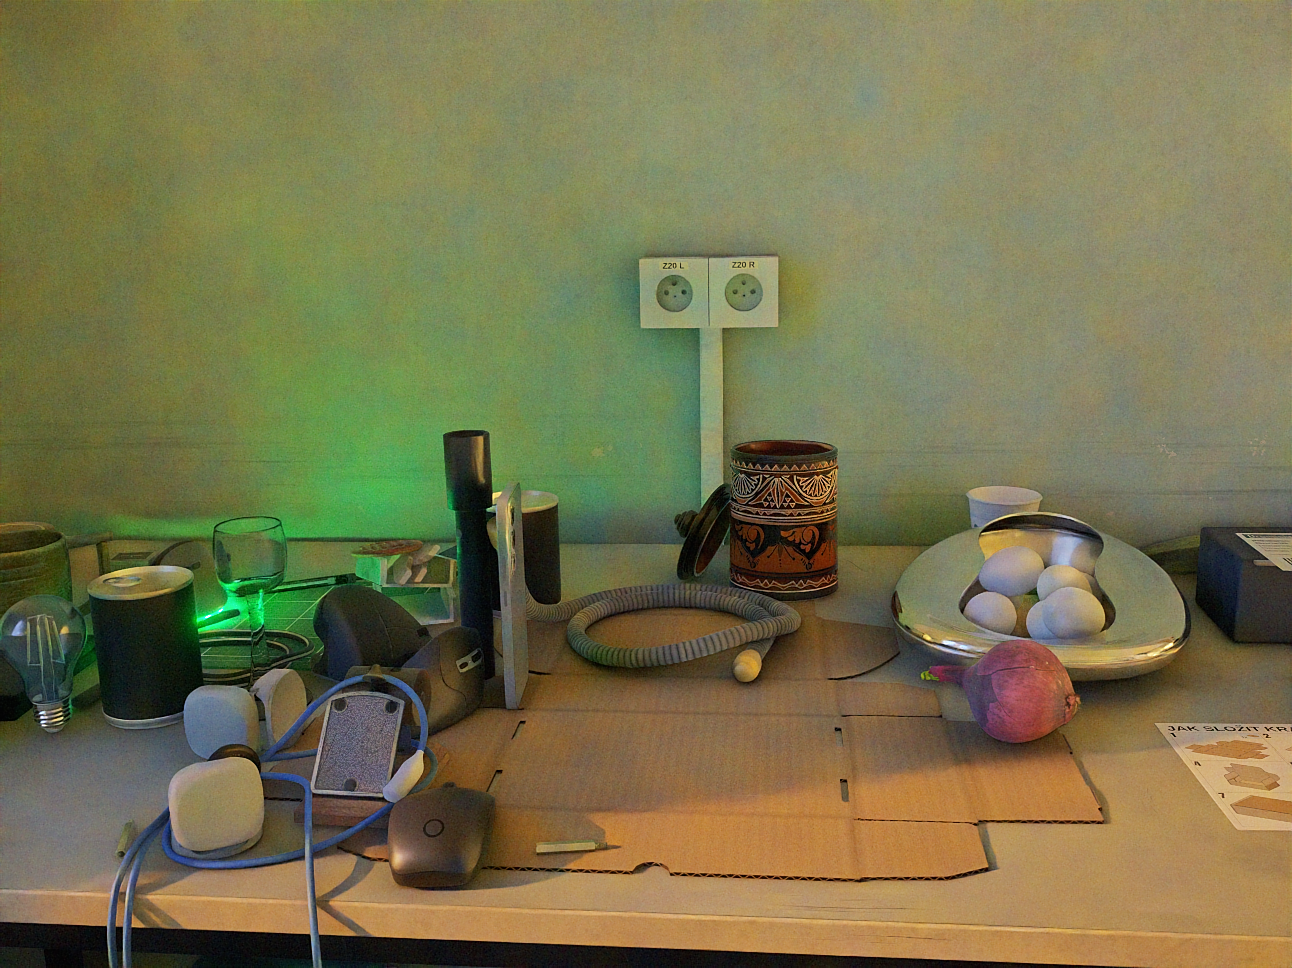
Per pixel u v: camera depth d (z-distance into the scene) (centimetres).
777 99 134.5
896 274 137.3
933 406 140.0
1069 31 130.2
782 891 73.2
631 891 73.6
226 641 113.8
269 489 150.0
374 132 139.5
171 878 76.0
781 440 129.6
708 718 96.4
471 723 96.4
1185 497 139.5
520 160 138.6
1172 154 131.8
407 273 142.6
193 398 148.4
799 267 138.1
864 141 134.6
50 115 142.7
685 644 103.8
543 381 143.8
